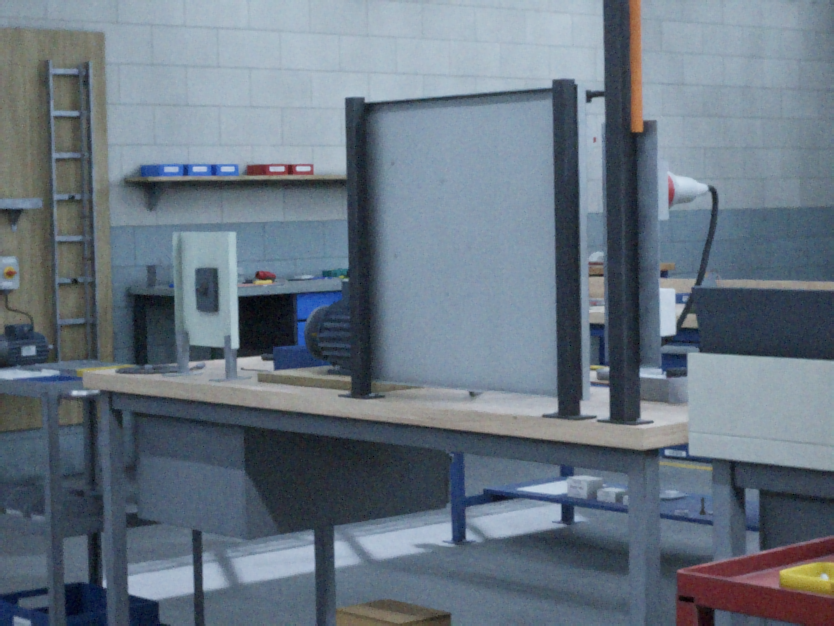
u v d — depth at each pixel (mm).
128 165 9470
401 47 10617
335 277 10149
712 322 3143
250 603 6219
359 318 3821
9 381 4875
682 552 6951
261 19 9979
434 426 3648
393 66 10582
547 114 3460
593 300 7182
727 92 12467
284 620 5953
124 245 9469
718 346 3149
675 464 9243
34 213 9110
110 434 4580
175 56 9633
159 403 4423
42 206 9138
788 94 12887
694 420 3159
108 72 9378
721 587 1937
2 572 6829
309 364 4382
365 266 3827
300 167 9932
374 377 3868
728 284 7017
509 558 6911
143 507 4612
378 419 3772
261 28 9981
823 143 13156
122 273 9466
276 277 10094
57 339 9153
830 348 2978
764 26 12699
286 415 4059
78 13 9255
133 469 9470
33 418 9139
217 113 9814
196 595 5043
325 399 3895
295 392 3976
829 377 2948
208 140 9782
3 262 8937
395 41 10587
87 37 9272
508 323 3566
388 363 3833
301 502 4397
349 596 6299
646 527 3297
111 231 9417
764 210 12752
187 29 9676
